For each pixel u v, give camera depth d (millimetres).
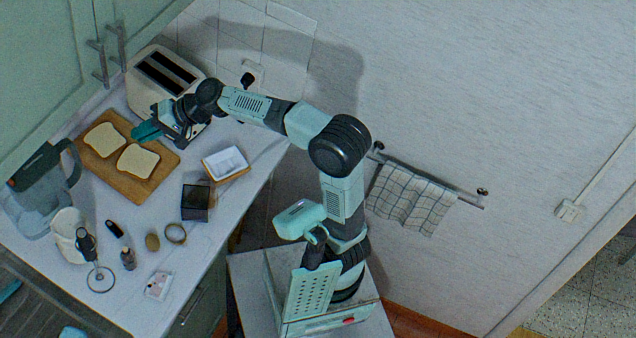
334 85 1666
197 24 1699
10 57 861
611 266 2866
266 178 1707
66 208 1259
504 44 1413
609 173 1551
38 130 993
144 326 1249
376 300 1408
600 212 1648
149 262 1379
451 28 1432
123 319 1241
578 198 1623
